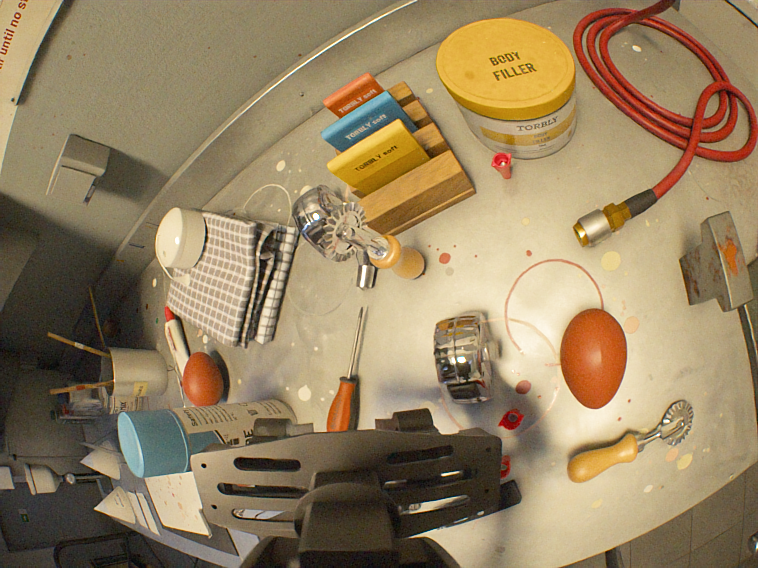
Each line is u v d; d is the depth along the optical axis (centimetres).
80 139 29.2
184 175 44.1
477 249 30.9
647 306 22.4
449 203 31.8
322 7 28.8
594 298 25.2
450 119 33.6
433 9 29.6
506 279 29.4
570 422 24.6
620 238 24.3
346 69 36.9
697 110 17.1
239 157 45.7
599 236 23.7
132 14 18.6
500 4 28.9
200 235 38.2
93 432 80.9
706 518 51.3
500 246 29.9
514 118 22.8
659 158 22.0
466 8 29.7
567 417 24.9
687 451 17.3
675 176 19.9
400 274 31.1
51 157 28.4
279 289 39.7
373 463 14.4
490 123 25.3
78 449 82.9
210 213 39.2
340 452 14.4
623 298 23.7
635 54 22.2
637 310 22.9
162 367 52.1
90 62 20.7
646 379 21.5
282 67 36.3
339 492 10.9
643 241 23.0
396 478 14.4
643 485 19.2
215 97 36.6
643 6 20.0
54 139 26.4
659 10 13.3
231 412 31.5
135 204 47.8
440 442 14.7
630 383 22.3
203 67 31.2
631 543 68.9
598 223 23.4
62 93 21.5
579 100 26.6
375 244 26.1
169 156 42.4
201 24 25.0
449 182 28.5
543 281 27.7
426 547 8.6
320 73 36.4
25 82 15.6
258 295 38.2
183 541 49.7
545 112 21.4
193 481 45.6
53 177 27.6
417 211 31.8
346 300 36.8
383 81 38.6
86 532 243.0
